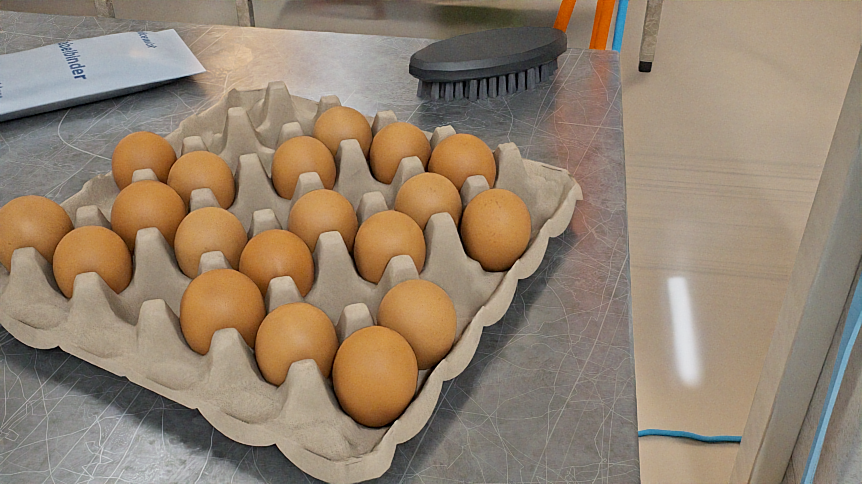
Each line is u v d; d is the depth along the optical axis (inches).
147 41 31.39
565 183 24.42
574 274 22.61
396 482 17.43
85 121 28.80
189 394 17.83
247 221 23.48
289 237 20.07
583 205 25.08
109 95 29.64
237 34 34.25
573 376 19.74
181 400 17.88
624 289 22.14
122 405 19.02
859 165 37.87
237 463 17.79
